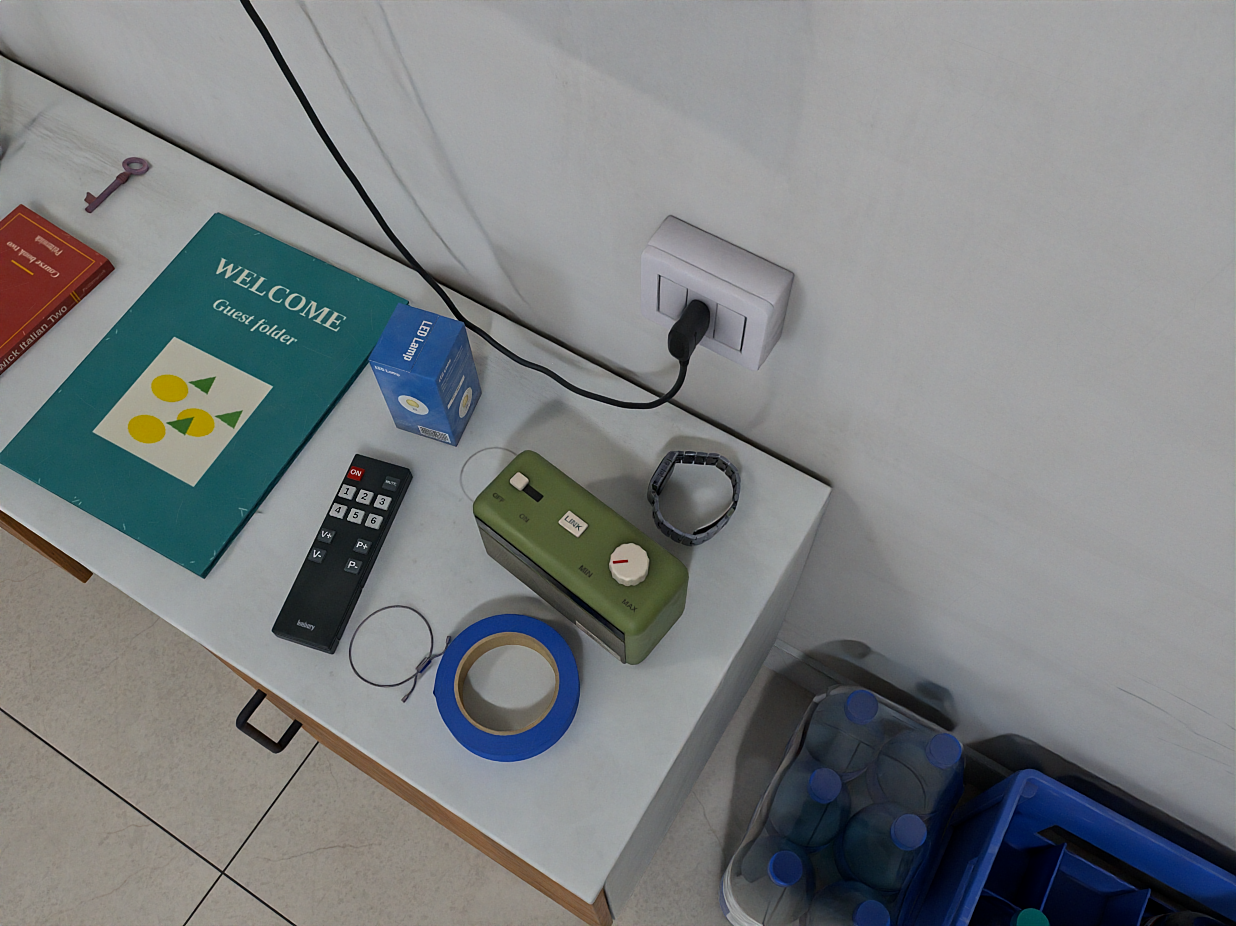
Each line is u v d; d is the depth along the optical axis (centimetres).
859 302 73.4
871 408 82.9
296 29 84.7
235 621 89.1
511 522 81.9
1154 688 93.4
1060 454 74.6
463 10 71.8
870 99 58.9
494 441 96.3
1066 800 110.6
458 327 88.0
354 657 87.6
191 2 90.3
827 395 84.8
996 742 123.3
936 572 98.4
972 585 96.6
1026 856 131.2
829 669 133.8
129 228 107.9
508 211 89.1
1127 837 110.0
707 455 92.4
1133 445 69.7
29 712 142.8
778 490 93.6
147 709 142.7
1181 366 62.0
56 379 100.1
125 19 99.2
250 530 92.8
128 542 92.5
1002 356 69.8
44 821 136.5
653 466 94.8
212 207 108.9
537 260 92.9
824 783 106.2
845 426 87.0
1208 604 79.1
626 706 85.3
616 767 83.2
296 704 85.9
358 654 87.7
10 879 133.4
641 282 78.9
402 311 88.7
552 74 72.0
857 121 60.7
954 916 106.8
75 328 102.6
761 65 61.2
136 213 108.8
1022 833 126.7
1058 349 66.4
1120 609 86.3
